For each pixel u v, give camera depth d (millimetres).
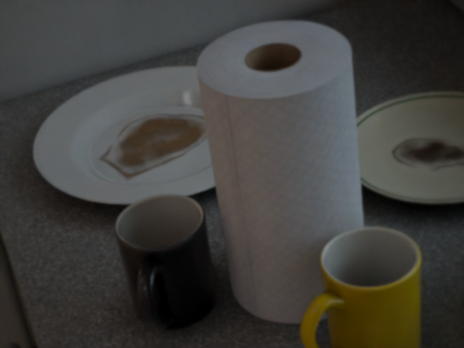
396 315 904
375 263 964
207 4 1419
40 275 1110
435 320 985
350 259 960
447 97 1233
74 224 1170
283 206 930
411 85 1296
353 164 947
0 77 1382
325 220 946
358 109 1271
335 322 928
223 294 1050
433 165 1156
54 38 1378
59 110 1309
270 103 873
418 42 1371
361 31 1412
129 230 1022
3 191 1236
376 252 957
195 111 1303
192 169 1209
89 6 1370
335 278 901
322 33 941
